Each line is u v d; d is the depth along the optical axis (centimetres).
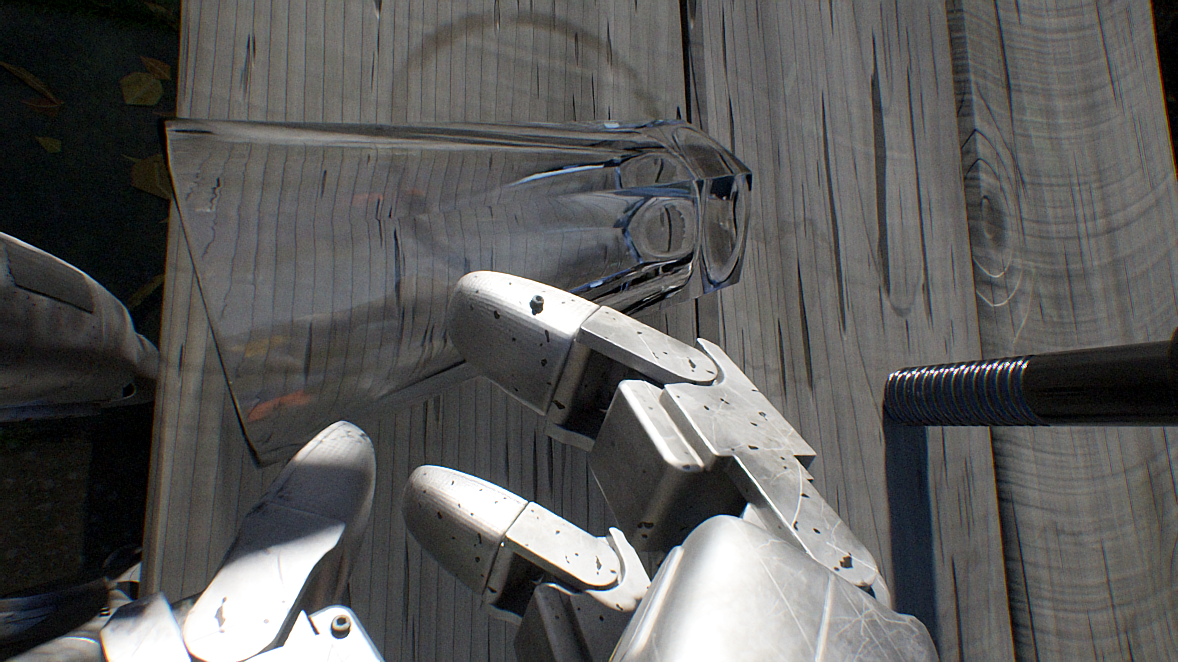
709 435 10.1
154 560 18.5
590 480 23.5
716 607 7.0
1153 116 39.5
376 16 23.1
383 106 22.7
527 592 16.2
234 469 19.5
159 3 95.9
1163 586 34.0
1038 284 33.9
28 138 87.8
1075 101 37.1
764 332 27.3
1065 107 36.7
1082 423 21.8
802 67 30.0
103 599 51.5
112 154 91.0
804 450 10.7
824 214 29.2
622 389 11.3
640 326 12.8
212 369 19.6
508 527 15.0
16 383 33.9
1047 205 35.0
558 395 12.7
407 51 23.2
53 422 84.4
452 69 23.7
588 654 12.7
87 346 39.1
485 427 22.4
